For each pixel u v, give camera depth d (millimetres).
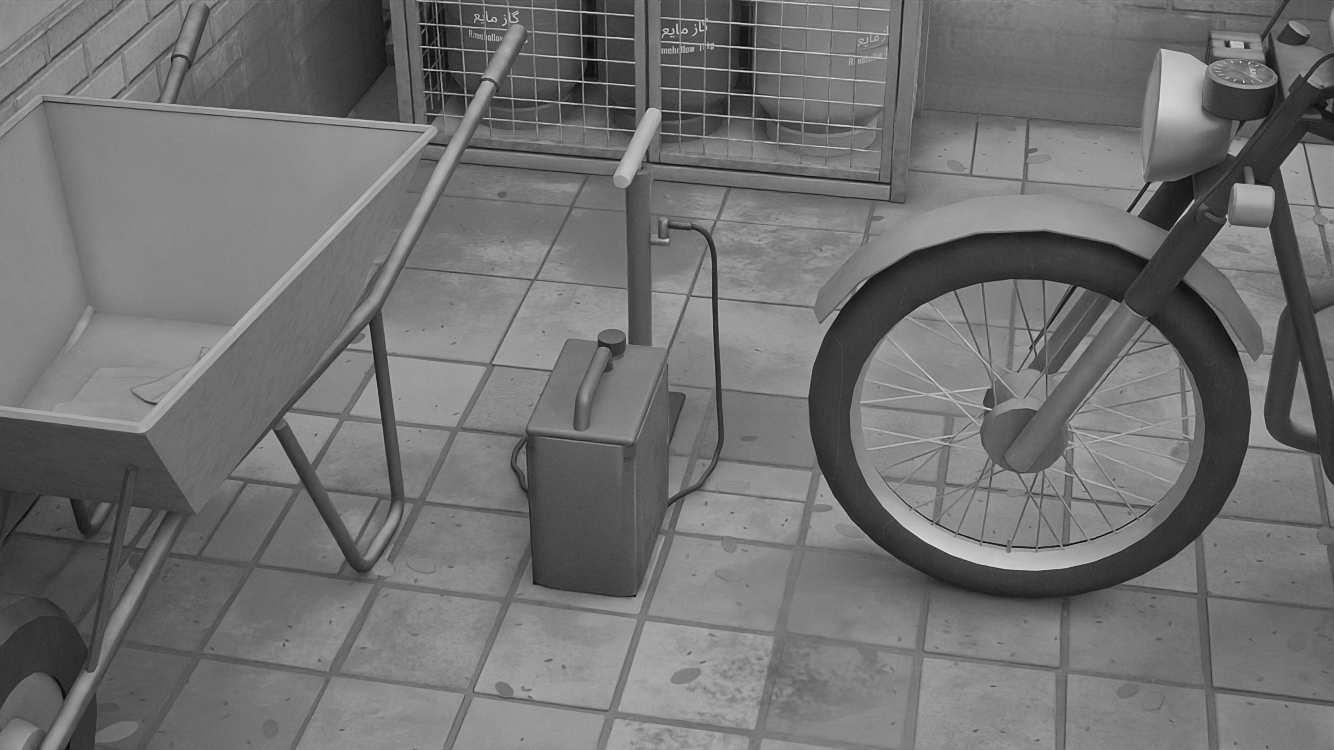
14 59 2655
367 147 2560
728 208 3670
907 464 2932
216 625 2611
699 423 3030
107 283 2627
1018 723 2434
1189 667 2527
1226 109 2122
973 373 3158
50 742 2103
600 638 2581
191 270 2605
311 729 2428
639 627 2607
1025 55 3952
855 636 2584
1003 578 2613
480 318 3314
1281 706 2458
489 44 3760
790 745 2403
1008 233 2343
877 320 2423
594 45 4101
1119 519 2812
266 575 2698
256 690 2493
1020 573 2607
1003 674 2515
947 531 2644
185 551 2747
